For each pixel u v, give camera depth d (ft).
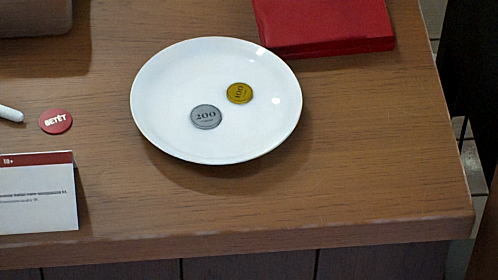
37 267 3.381
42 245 3.303
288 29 3.735
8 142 3.518
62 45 3.765
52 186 3.273
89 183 3.431
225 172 3.466
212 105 3.587
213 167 3.476
